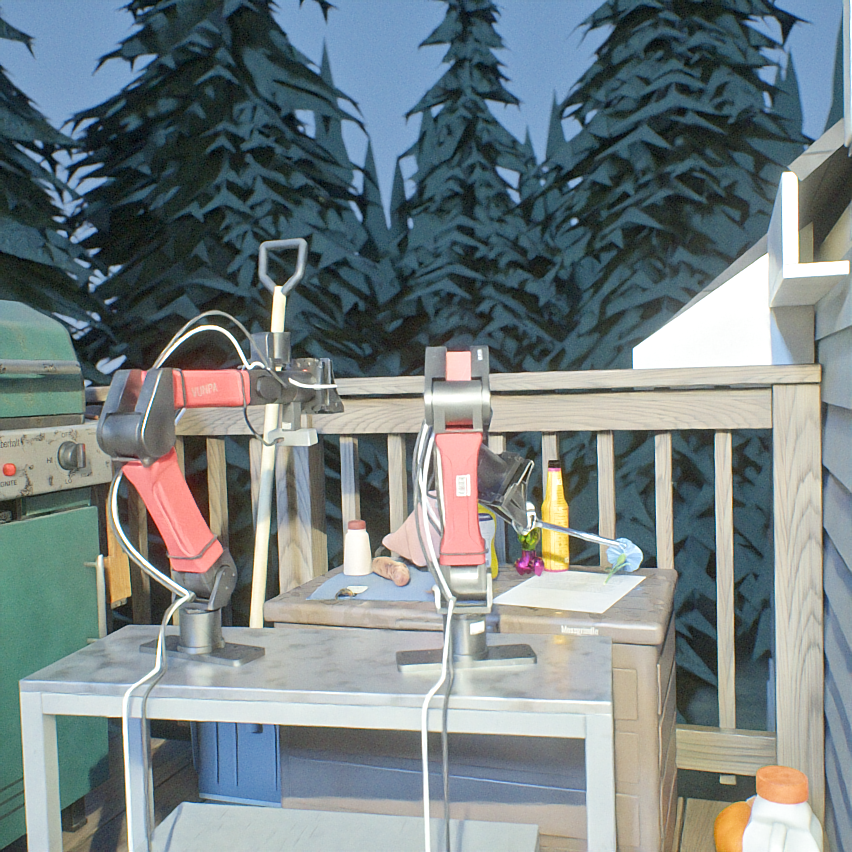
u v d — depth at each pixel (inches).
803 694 71.98
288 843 53.19
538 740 59.72
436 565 50.20
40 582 68.82
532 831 53.75
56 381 71.85
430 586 68.51
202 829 55.20
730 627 75.90
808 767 72.16
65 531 71.46
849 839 58.17
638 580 68.58
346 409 84.25
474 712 45.35
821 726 71.69
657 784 58.02
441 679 46.68
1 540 65.22
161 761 89.69
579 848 59.40
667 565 77.25
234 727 79.97
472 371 49.19
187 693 48.22
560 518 72.07
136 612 94.66
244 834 54.43
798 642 71.89
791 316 76.87
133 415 48.90
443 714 44.20
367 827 54.84
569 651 52.44
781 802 55.31
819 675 71.53
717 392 73.79
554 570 72.14
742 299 78.04
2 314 70.50
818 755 71.87
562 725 44.54
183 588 54.28
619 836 58.36
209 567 53.04
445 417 48.46
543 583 68.52
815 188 62.42
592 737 44.22
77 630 72.60
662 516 77.17
